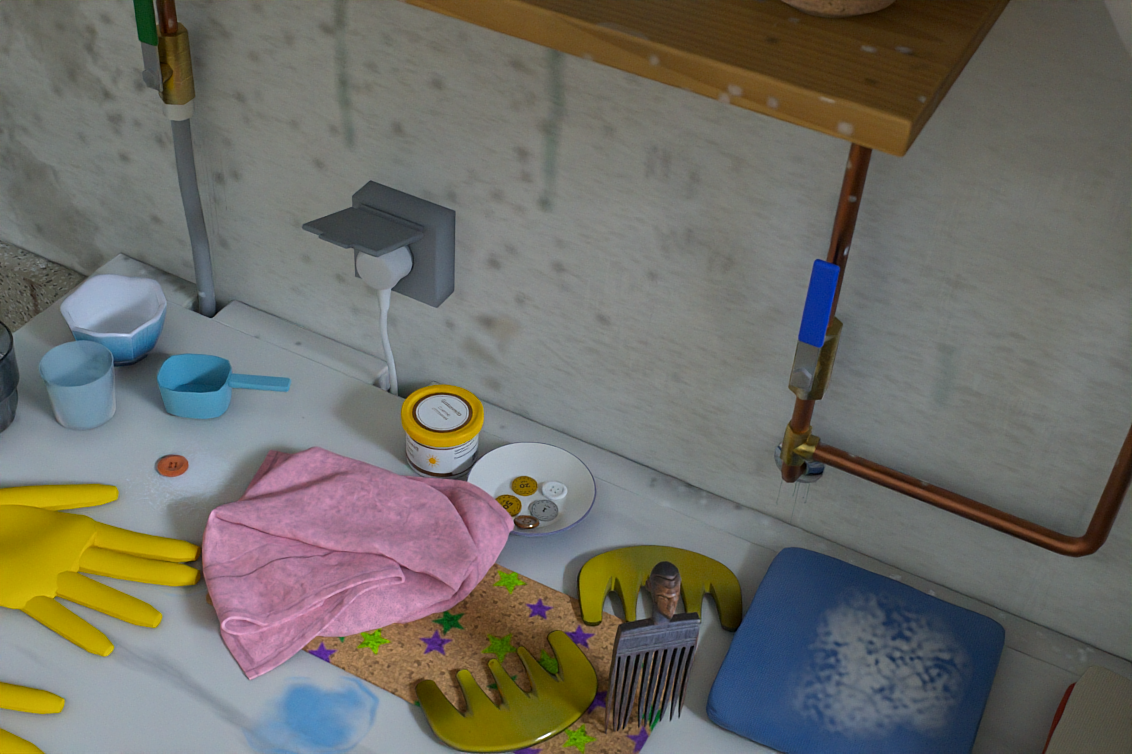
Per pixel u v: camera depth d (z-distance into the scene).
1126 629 1.144
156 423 1.291
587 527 1.229
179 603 1.140
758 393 1.186
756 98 0.753
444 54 1.144
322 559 1.147
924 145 0.993
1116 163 0.937
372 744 1.053
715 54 0.759
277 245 1.361
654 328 1.200
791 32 0.782
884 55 0.769
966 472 1.132
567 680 1.093
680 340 1.194
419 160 1.218
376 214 1.223
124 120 1.365
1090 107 0.925
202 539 1.192
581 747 1.059
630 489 1.266
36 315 1.394
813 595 1.162
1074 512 1.105
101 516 1.204
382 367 1.368
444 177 1.216
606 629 1.143
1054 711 1.113
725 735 1.078
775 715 1.070
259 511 1.166
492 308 1.275
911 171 1.009
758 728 1.063
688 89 0.769
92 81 1.356
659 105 1.076
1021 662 1.148
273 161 1.301
